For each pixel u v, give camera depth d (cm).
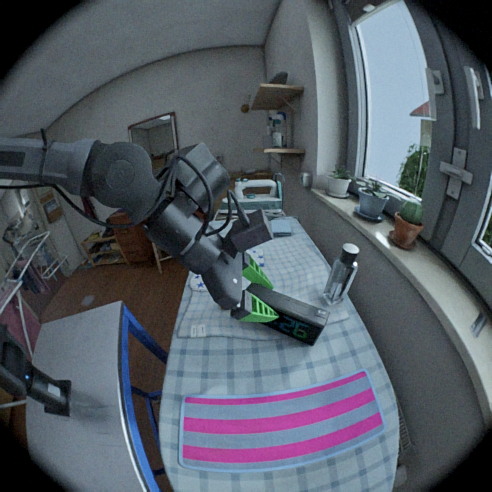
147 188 12.7
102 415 11.3
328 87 45.0
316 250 47.9
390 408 12.2
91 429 8.1
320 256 45.4
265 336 27.3
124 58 56.9
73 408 9.5
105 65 51.7
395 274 30.8
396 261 28.2
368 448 8.2
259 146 156.1
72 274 177.2
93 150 8.8
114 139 128.4
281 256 46.3
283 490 5.8
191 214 17.6
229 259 22.2
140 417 58.3
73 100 71.4
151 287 159.6
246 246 18.5
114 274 178.3
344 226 53.3
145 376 84.2
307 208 86.2
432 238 27.8
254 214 19.7
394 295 30.8
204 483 6.8
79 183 8.8
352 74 34.4
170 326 121.9
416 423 10.9
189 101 121.5
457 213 17.8
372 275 39.9
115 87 90.2
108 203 10.7
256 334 27.7
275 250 48.9
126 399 16.5
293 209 111.3
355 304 48.3
